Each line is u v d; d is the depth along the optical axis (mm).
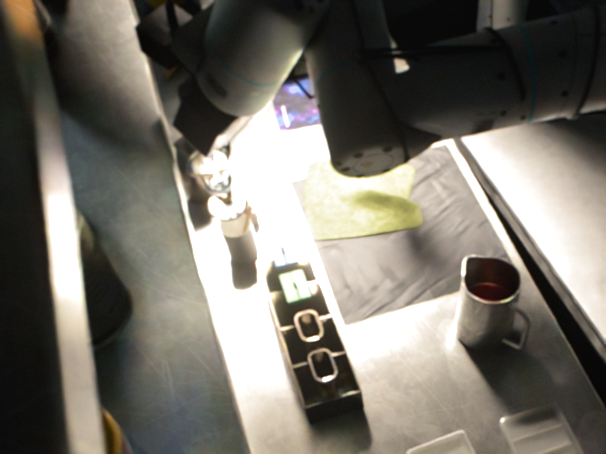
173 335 598
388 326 1126
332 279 1173
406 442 1023
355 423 1039
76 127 735
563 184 1441
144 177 695
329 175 1293
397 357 1097
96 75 779
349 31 620
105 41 809
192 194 1237
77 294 207
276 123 1372
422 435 1029
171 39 700
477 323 1033
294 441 1025
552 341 1110
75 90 766
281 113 1387
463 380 1075
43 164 211
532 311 1139
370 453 1015
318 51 633
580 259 1340
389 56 614
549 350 1101
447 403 1055
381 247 1208
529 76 625
